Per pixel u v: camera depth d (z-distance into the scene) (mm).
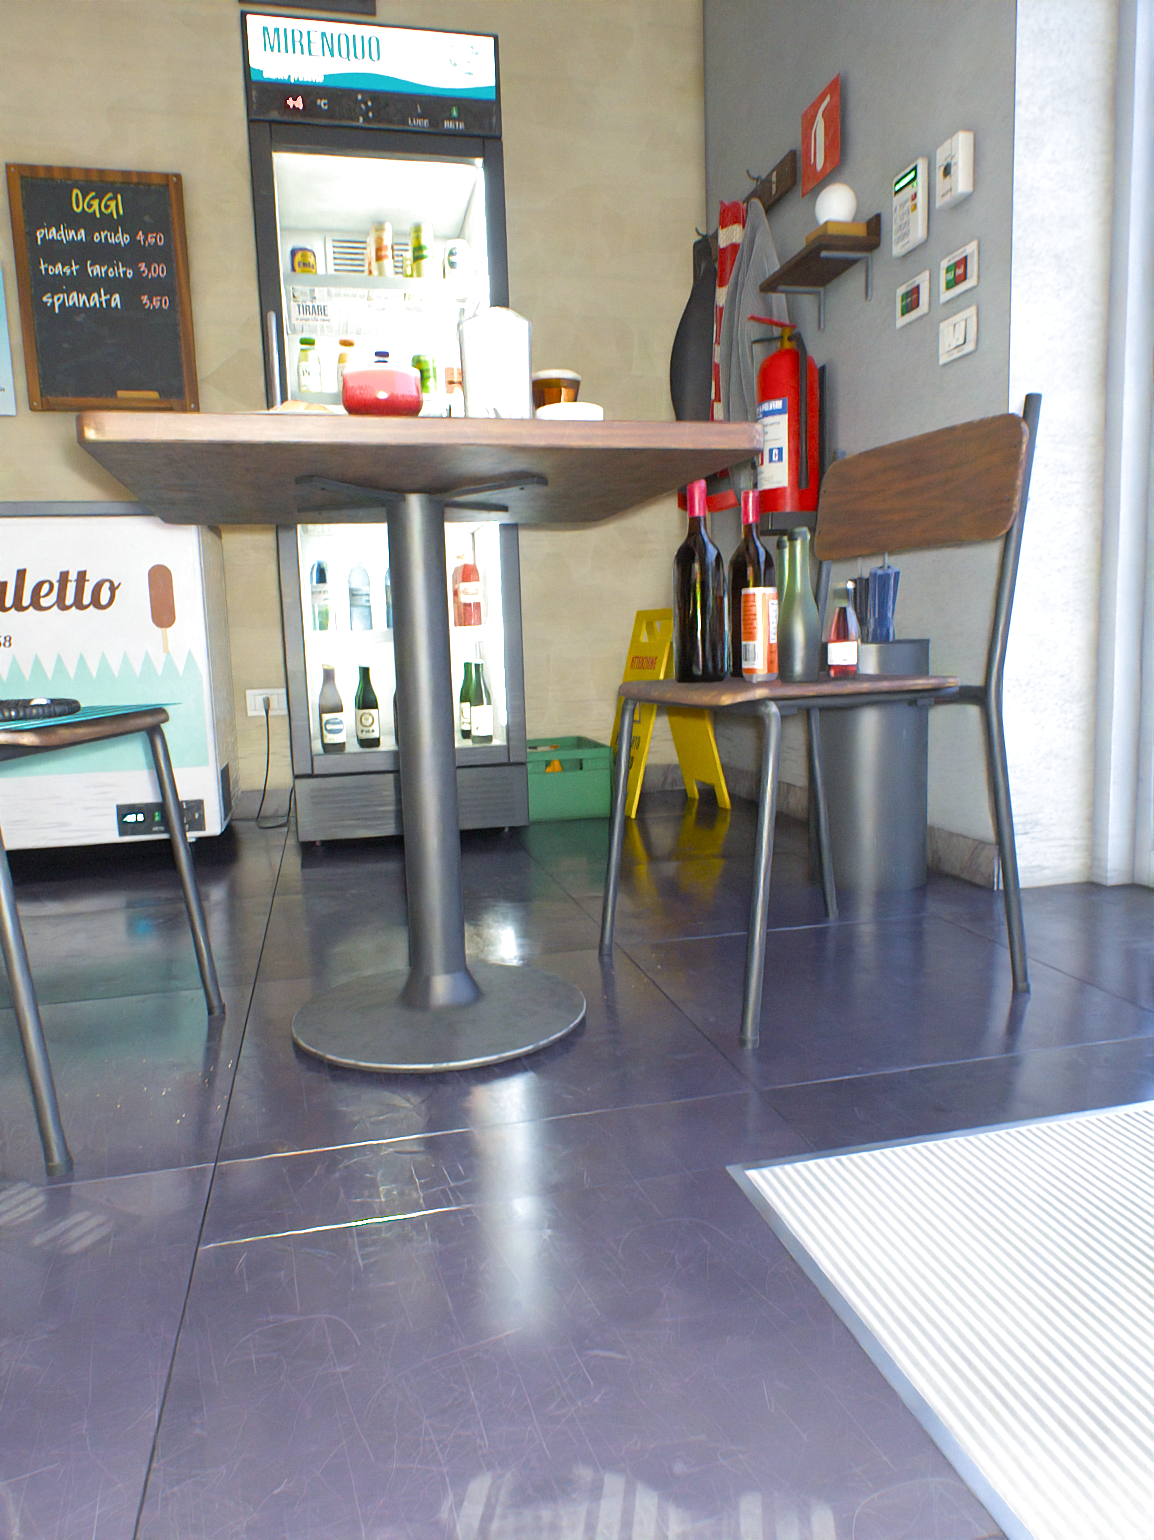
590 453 1117
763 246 2749
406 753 1395
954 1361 756
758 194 2791
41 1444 705
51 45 2900
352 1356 781
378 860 2567
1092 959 1636
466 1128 1140
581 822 2999
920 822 2115
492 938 1863
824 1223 936
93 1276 893
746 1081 1236
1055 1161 1030
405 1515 637
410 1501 648
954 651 2178
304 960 1770
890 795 2073
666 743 3551
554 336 3304
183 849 1482
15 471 3006
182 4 2960
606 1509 637
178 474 1161
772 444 2579
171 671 2510
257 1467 678
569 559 3400
